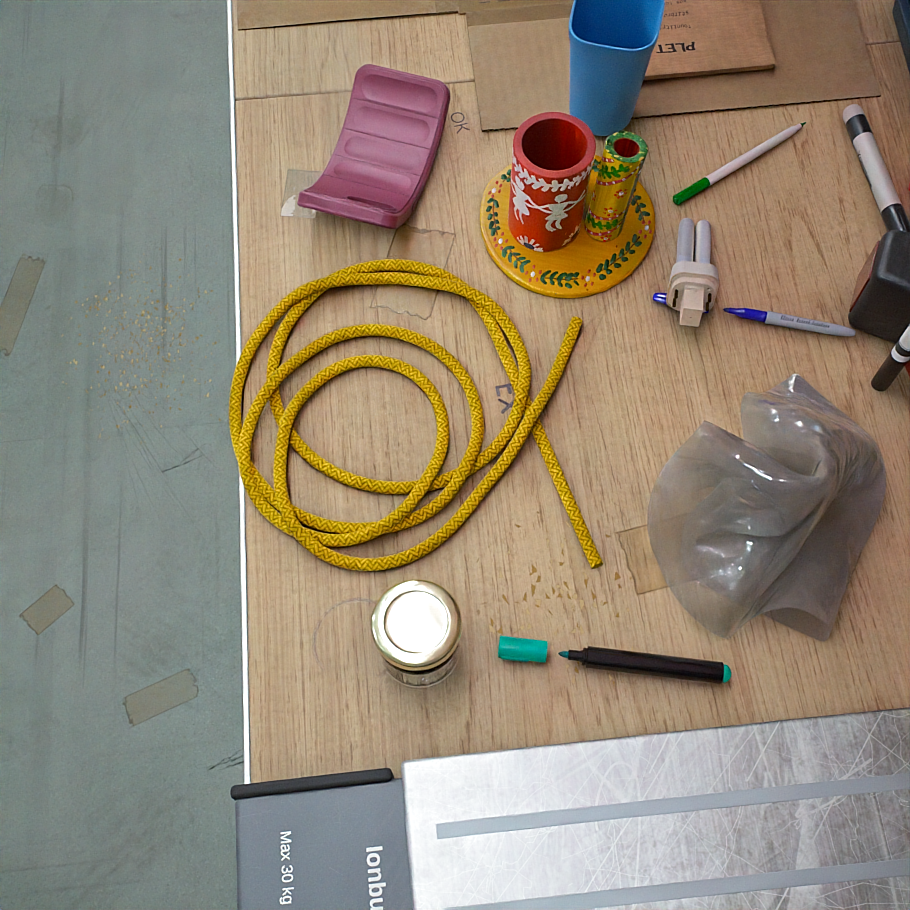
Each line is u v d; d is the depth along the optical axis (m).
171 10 2.156
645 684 0.696
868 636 0.707
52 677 1.618
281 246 0.836
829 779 0.598
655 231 0.838
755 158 0.865
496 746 0.681
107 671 1.621
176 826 1.530
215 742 1.577
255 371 0.791
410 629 0.648
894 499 0.746
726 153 0.867
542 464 0.759
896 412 0.773
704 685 0.695
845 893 0.575
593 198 0.801
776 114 0.883
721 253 0.829
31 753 1.573
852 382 0.783
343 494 0.751
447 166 0.865
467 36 0.920
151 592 1.670
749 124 0.879
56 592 1.671
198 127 2.038
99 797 1.547
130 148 2.019
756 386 0.782
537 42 0.912
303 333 0.804
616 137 0.762
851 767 0.600
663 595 0.719
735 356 0.792
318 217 0.846
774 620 0.712
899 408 0.774
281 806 0.622
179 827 1.530
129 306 1.880
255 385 0.786
